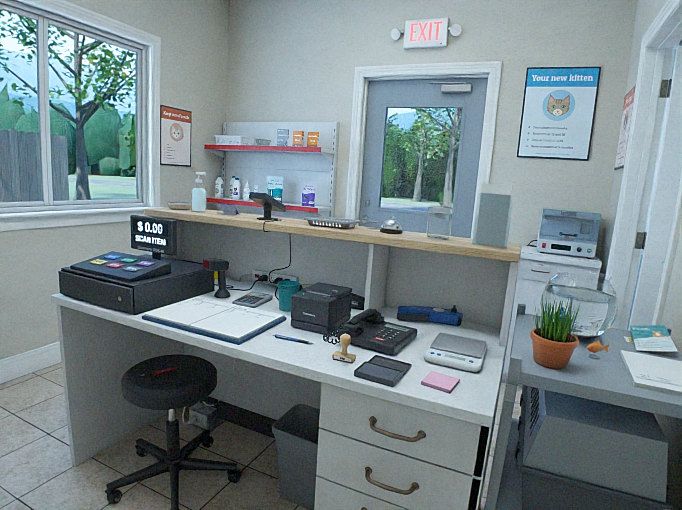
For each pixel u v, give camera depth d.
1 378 2.283
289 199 3.527
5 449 1.754
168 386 1.463
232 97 3.679
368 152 3.312
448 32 2.864
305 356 1.174
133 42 2.826
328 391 1.109
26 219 2.311
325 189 3.375
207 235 2.031
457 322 1.509
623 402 0.840
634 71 2.286
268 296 1.670
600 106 2.556
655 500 0.861
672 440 1.104
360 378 1.063
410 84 3.099
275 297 1.727
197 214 1.787
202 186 3.594
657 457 0.851
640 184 2.129
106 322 1.764
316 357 1.172
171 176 3.266
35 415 2.027
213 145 3.474
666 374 0.915
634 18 2.406
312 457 1.515
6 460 1.687
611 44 2.478
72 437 1.673
